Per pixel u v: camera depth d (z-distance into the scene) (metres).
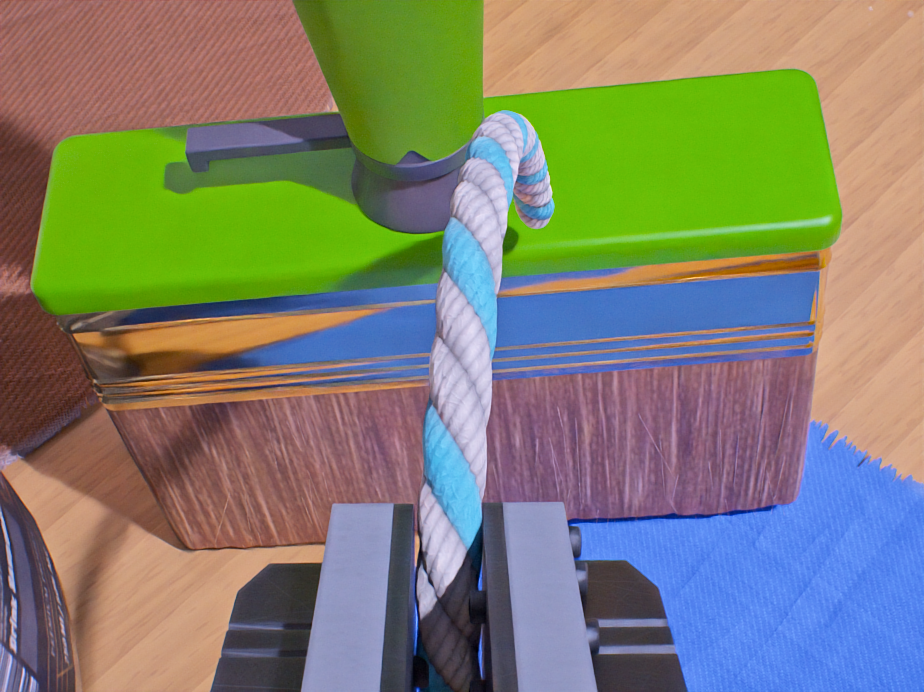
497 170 0.146
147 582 0.306
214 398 0.263
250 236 0.239
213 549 0.308
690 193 0.234
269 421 0.269
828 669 0.287
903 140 0.346
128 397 0.262
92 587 0.306
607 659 0.113
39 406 0.326
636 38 0.365
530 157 0.181
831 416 0.313
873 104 0.351
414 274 0.235
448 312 0.132
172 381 0.258
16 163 0.358
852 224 0.336
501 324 0.248
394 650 0.106
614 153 0.240
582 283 0.239
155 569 0.307
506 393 0.264
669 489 0.291
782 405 0.268
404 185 0.231
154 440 0.273
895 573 0.295
